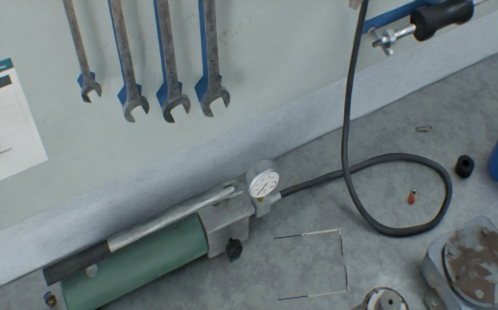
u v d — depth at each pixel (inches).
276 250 45.21
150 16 33.02
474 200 47.81
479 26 52.27
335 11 40.27
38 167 36.37
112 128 37.29
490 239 42.66
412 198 47.05
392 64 49.50
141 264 41.15
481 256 41.71
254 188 42.35
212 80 36.96
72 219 42.57
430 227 45.97
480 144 50.81
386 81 50.76
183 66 36.76
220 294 43.26
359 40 41.10
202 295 43.20
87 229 44.16
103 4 31.02
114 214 44.56
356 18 41.84
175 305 42.77
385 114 52.41
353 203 47.51
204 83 38.66
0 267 42.16
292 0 37.59
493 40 55.10
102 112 35.98
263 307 42.78
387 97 52.55
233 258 44.45
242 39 37.72
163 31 32.75
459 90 54.04
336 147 50.42
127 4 31.75
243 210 42.91
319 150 50.23
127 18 32.35
